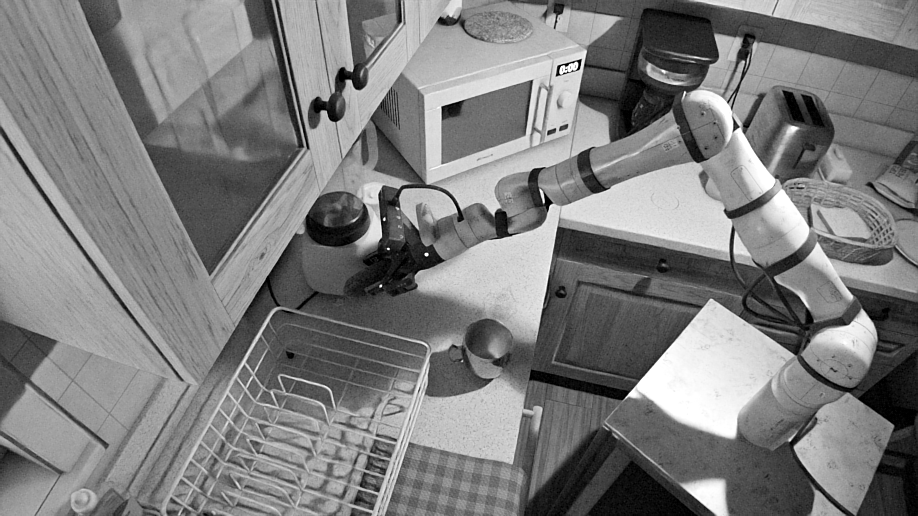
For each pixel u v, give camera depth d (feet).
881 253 4.007
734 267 2.733
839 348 2.305
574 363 5.959
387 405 3.109
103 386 2.382
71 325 1.467
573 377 6.159
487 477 2.808
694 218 4.227
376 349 3.367
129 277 1.164
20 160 0.885
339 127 2.165
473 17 4.539
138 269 1.189
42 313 1.472
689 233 4.110
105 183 1.036
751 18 4.448
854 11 3.311
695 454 3.034
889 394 6.375
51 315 1.458
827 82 4.651
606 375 5.950
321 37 1.841
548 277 4.126
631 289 4.763
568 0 4.796
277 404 2.948
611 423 3.171
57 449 2.110
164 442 2.877
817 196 4.254
